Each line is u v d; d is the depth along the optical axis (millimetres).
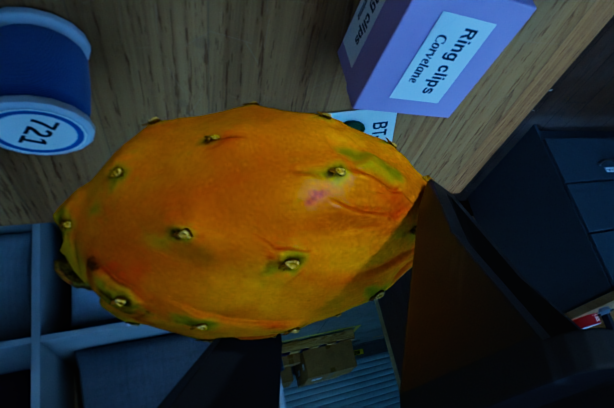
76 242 109
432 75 210
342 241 110
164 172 102
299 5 199
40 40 163
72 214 109
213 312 108
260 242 101
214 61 212
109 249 103
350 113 274
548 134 2264
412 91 216
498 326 60
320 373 4835
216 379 134
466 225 122
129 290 104
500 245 2501
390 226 116
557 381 51
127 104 220
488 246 116
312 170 107
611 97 2161
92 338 1437
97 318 1541
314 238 107
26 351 1373
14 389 1464
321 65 234
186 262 101
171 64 207
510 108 323
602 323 2715
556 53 282
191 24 192
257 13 196
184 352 1570
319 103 260
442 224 98
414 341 70
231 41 205
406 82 209
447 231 94
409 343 71
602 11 260
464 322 66
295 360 4859
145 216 99
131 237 101
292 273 105
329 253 109
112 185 103
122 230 101
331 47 225
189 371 136
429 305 76
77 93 166
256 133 106
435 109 236
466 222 122
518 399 53
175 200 99
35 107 152
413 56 196
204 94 229
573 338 52
